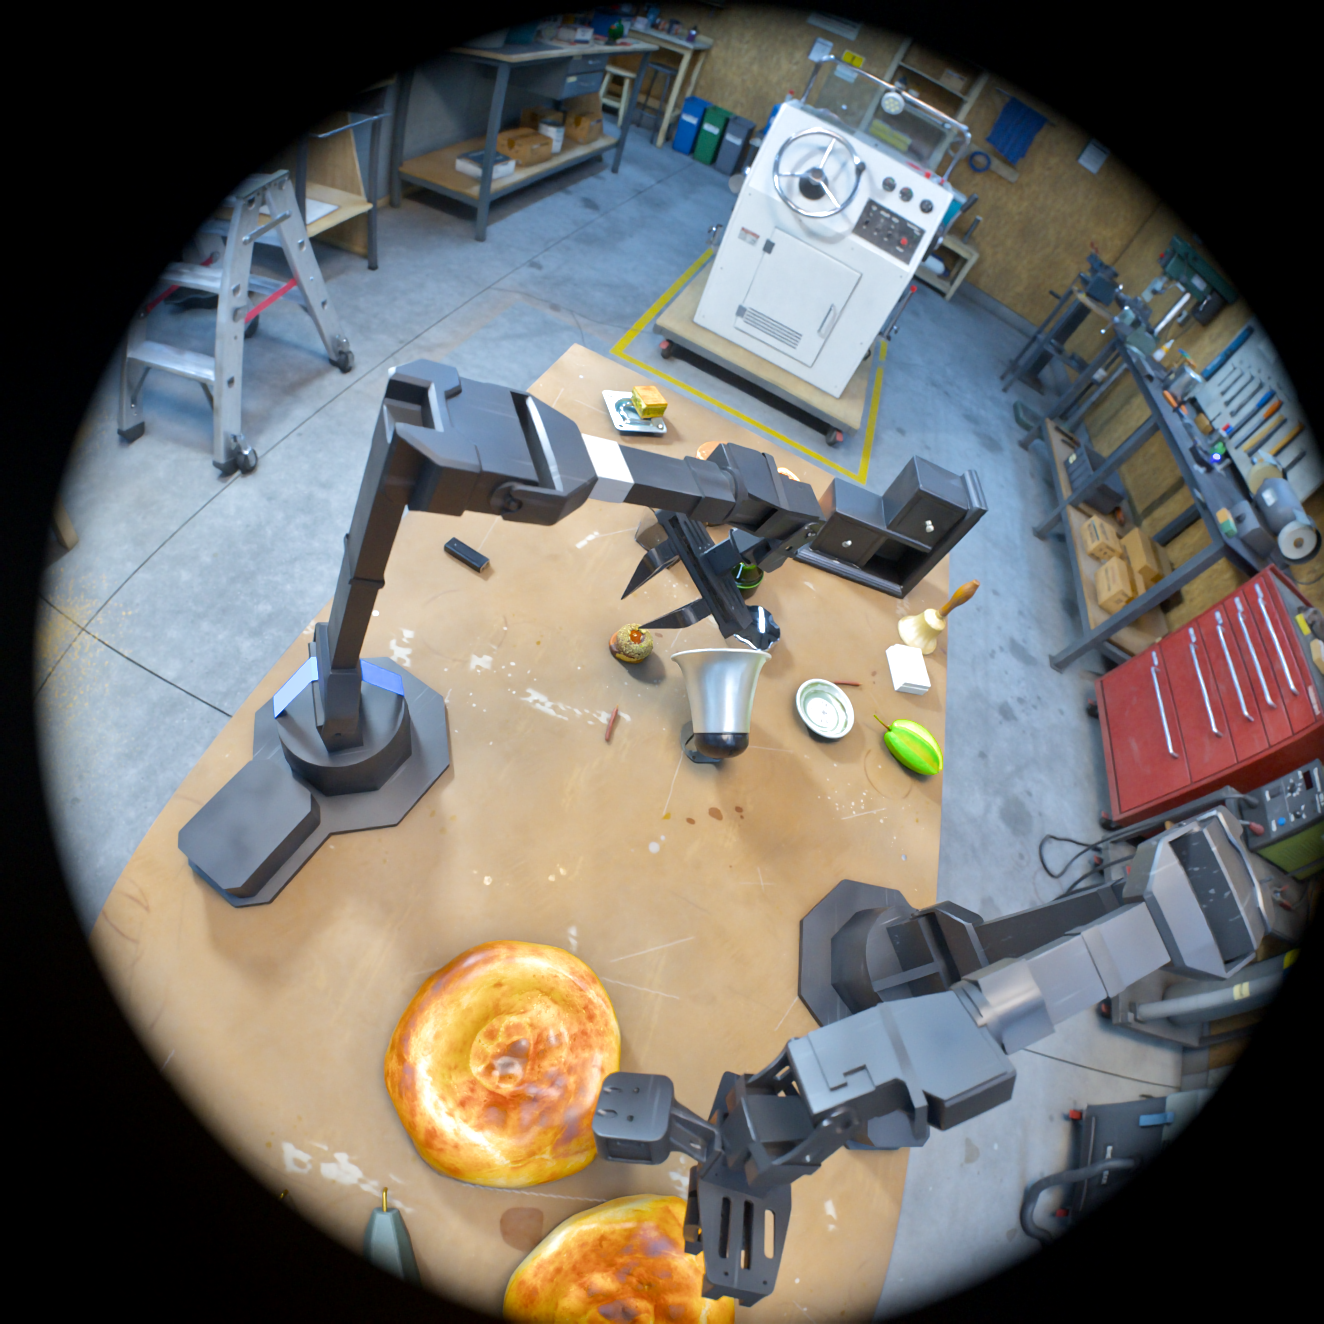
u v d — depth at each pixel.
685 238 3.529
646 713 0.769
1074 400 4.130
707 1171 0.328
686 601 0.892
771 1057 0.606
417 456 0.320
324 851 0.559
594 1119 0.325
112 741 1.157
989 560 2.769
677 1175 0.519
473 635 0.739
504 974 0.529
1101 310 3.501
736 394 2.728
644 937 0.628
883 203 2.102
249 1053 0.449
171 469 1.540
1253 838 1.417
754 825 0.741
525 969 0.537
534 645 0.762
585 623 0.807
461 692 0.696
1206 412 2.614
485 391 0.363
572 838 0.655
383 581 0.406
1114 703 2.217
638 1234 0.451
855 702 0.906
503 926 0.585
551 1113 0.483
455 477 0.314
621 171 3.857
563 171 3.536
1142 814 1.910
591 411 1.044
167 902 0.481
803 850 0.747
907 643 1.012
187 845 0.470
